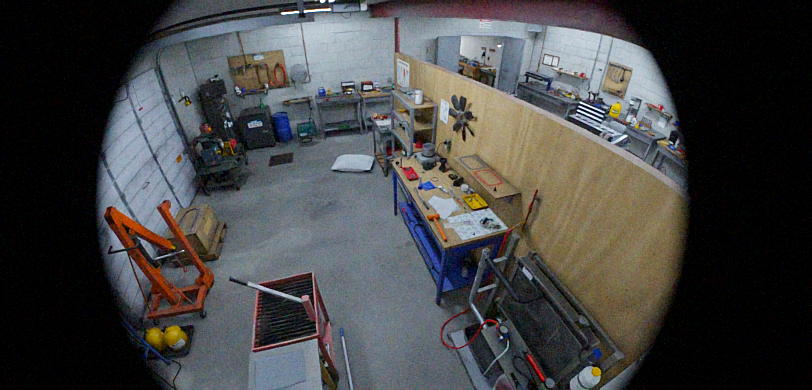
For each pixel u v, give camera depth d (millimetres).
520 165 1975
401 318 2545
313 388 1338
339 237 3472
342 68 5851
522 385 1384
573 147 1481
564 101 5589
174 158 3826
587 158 1402
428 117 3488
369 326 2484
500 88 7153
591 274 1497
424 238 3145
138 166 2892
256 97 5646
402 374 2125
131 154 2763
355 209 3947
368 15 5356
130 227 1979
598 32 1122
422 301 2691
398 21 3995
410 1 3351
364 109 5936
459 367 2153
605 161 1295
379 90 6108
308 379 1376
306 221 3748
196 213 3177
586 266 1528
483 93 2237
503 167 2181
